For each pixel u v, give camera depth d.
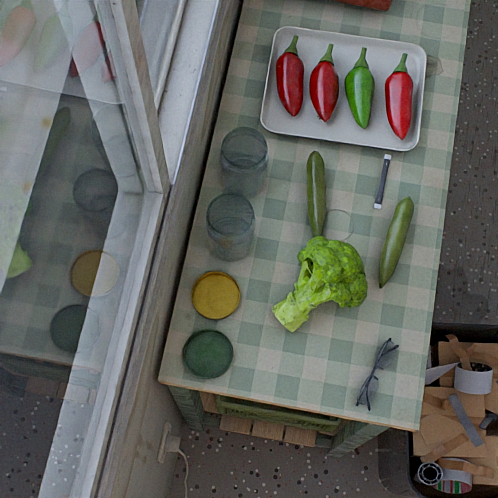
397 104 1.493
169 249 1.297
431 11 1.604
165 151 1.307
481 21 2.611
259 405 2.034
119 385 1.162
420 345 1.387
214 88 1.490
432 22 1.596
